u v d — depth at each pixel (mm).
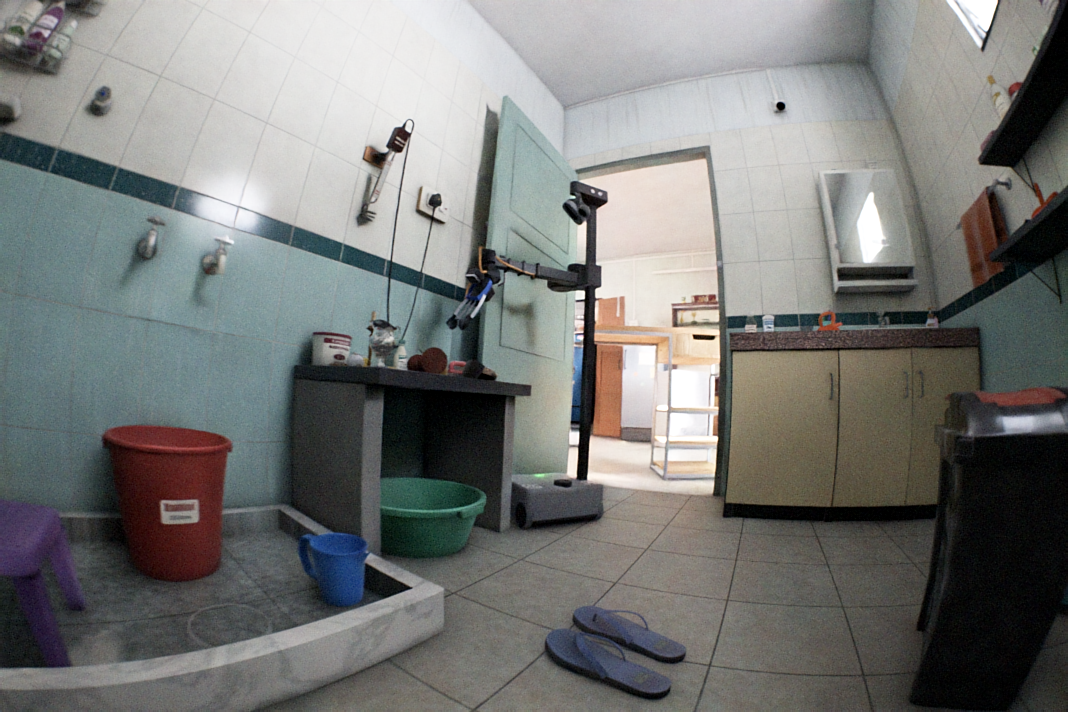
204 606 491
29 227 394
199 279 845
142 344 704
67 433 504
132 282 674
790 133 1918
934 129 1095
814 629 595
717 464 1980
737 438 1552
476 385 1176
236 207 925
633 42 2049
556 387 2307
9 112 241
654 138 2393
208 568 605
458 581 927
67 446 500
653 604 824
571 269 1795
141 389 698
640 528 1446
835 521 1296
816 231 1822
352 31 1183
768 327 1841
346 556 661
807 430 1401
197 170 800
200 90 750
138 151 633
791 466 1414
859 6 1250
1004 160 578
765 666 513
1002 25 359
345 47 1172
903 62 1161
